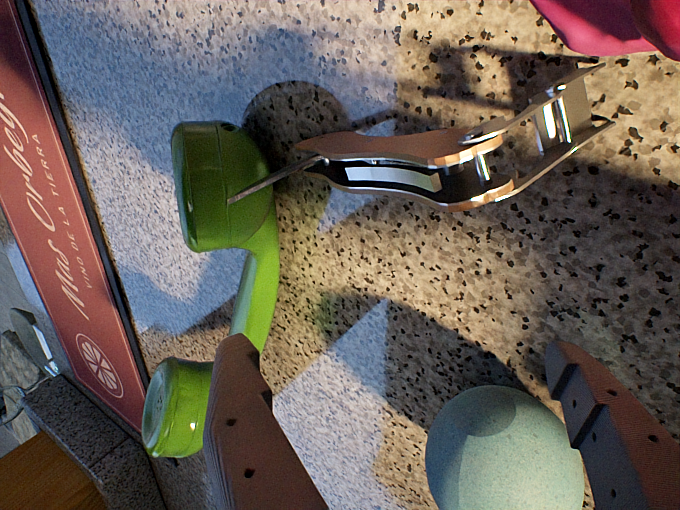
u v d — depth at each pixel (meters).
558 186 0.180
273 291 0.291
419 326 0.255
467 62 0.180
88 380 0.692
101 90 0.343
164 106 0.306
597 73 0.157
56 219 0.493
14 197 0.542
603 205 0.173
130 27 0.292
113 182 0.393
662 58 0.145
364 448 0.338
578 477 0.197
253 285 0.286
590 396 0.098
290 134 0.251
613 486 0.091
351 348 0.298
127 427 0.694
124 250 0.437
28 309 4.751
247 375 0.099
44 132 0.420
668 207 0.161
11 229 0.605
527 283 0.205
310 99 0.233
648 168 0.160
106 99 0.344
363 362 0.297
